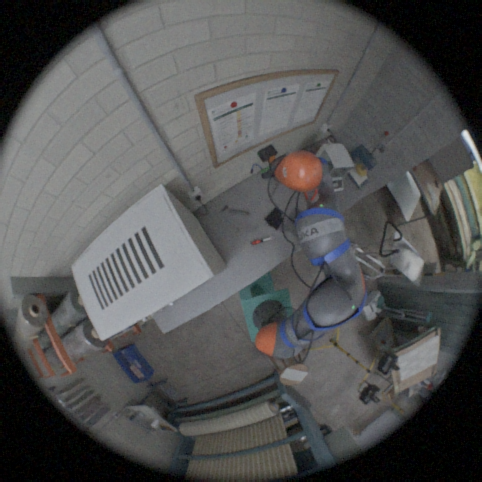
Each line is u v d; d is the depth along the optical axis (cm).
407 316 128.3
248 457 47.5
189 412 145.9
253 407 113.3
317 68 41.2
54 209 30.7
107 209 54.0
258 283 188.9
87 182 36.4
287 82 45.3
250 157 92.9
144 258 52.4
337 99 70.9
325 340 172.3
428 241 192.3
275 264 106.3
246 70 35.0
